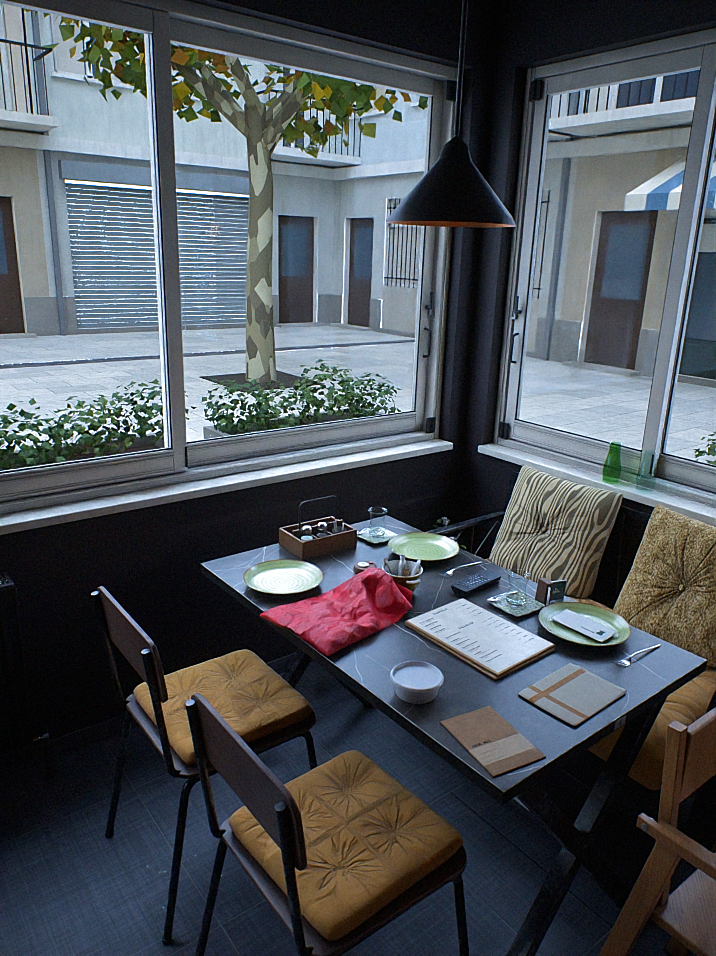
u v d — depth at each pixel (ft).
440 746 4.623
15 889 6.283
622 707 5.061
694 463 8.257
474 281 9.998
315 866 4.670
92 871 6.488
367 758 5.675
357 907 4.384
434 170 5.247
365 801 5.236
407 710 4.949
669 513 7.838
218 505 8.388
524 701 5.093
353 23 7.880
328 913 4.326
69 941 5.831
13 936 5.857
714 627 7.080
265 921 6.061
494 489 10.349
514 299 9.795
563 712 4.947
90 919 6.027
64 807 7.213
